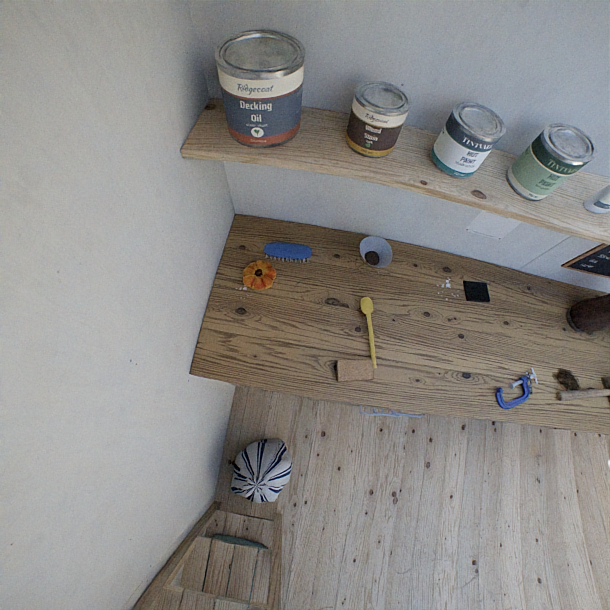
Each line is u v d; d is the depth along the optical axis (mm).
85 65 286
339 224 1046
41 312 301
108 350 456
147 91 397
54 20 251
